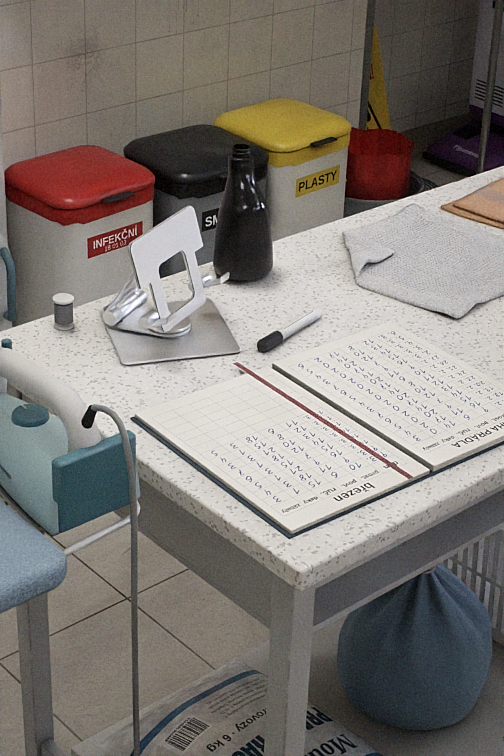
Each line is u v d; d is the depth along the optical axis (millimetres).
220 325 1963
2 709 2571
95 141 3583
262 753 2063
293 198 3639
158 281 1875
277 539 1550
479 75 4858
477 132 4971
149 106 3653
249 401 1784
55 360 1874
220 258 2079
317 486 1626
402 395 1804
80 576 2915
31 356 1881
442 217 2313
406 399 1795
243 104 3866
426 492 1638
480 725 2264
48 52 3385
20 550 1485
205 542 1739
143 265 1847
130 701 2602
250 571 1684
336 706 2291
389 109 4876
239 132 3624
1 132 3163
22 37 3321
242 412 1761
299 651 1617
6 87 3346
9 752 2479
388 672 2168
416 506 1613
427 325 1996
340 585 1753
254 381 1828
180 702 2182
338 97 4098
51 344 1911
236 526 1570
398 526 1590
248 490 1614
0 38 3283
